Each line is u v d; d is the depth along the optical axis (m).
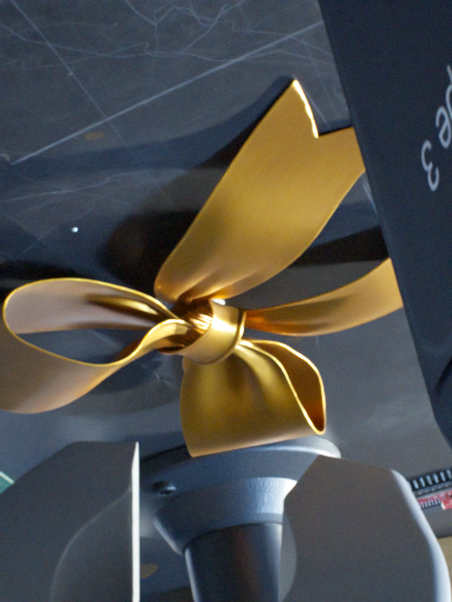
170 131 0.322
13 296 0.354
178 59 0.299
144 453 0.482
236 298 0.397
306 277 0.394
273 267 0.363
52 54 0.290
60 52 0.290
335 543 0.247
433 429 0.513
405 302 0.083
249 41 0.299
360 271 0.397
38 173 0.326
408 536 0.252
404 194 0.081
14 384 0.365
